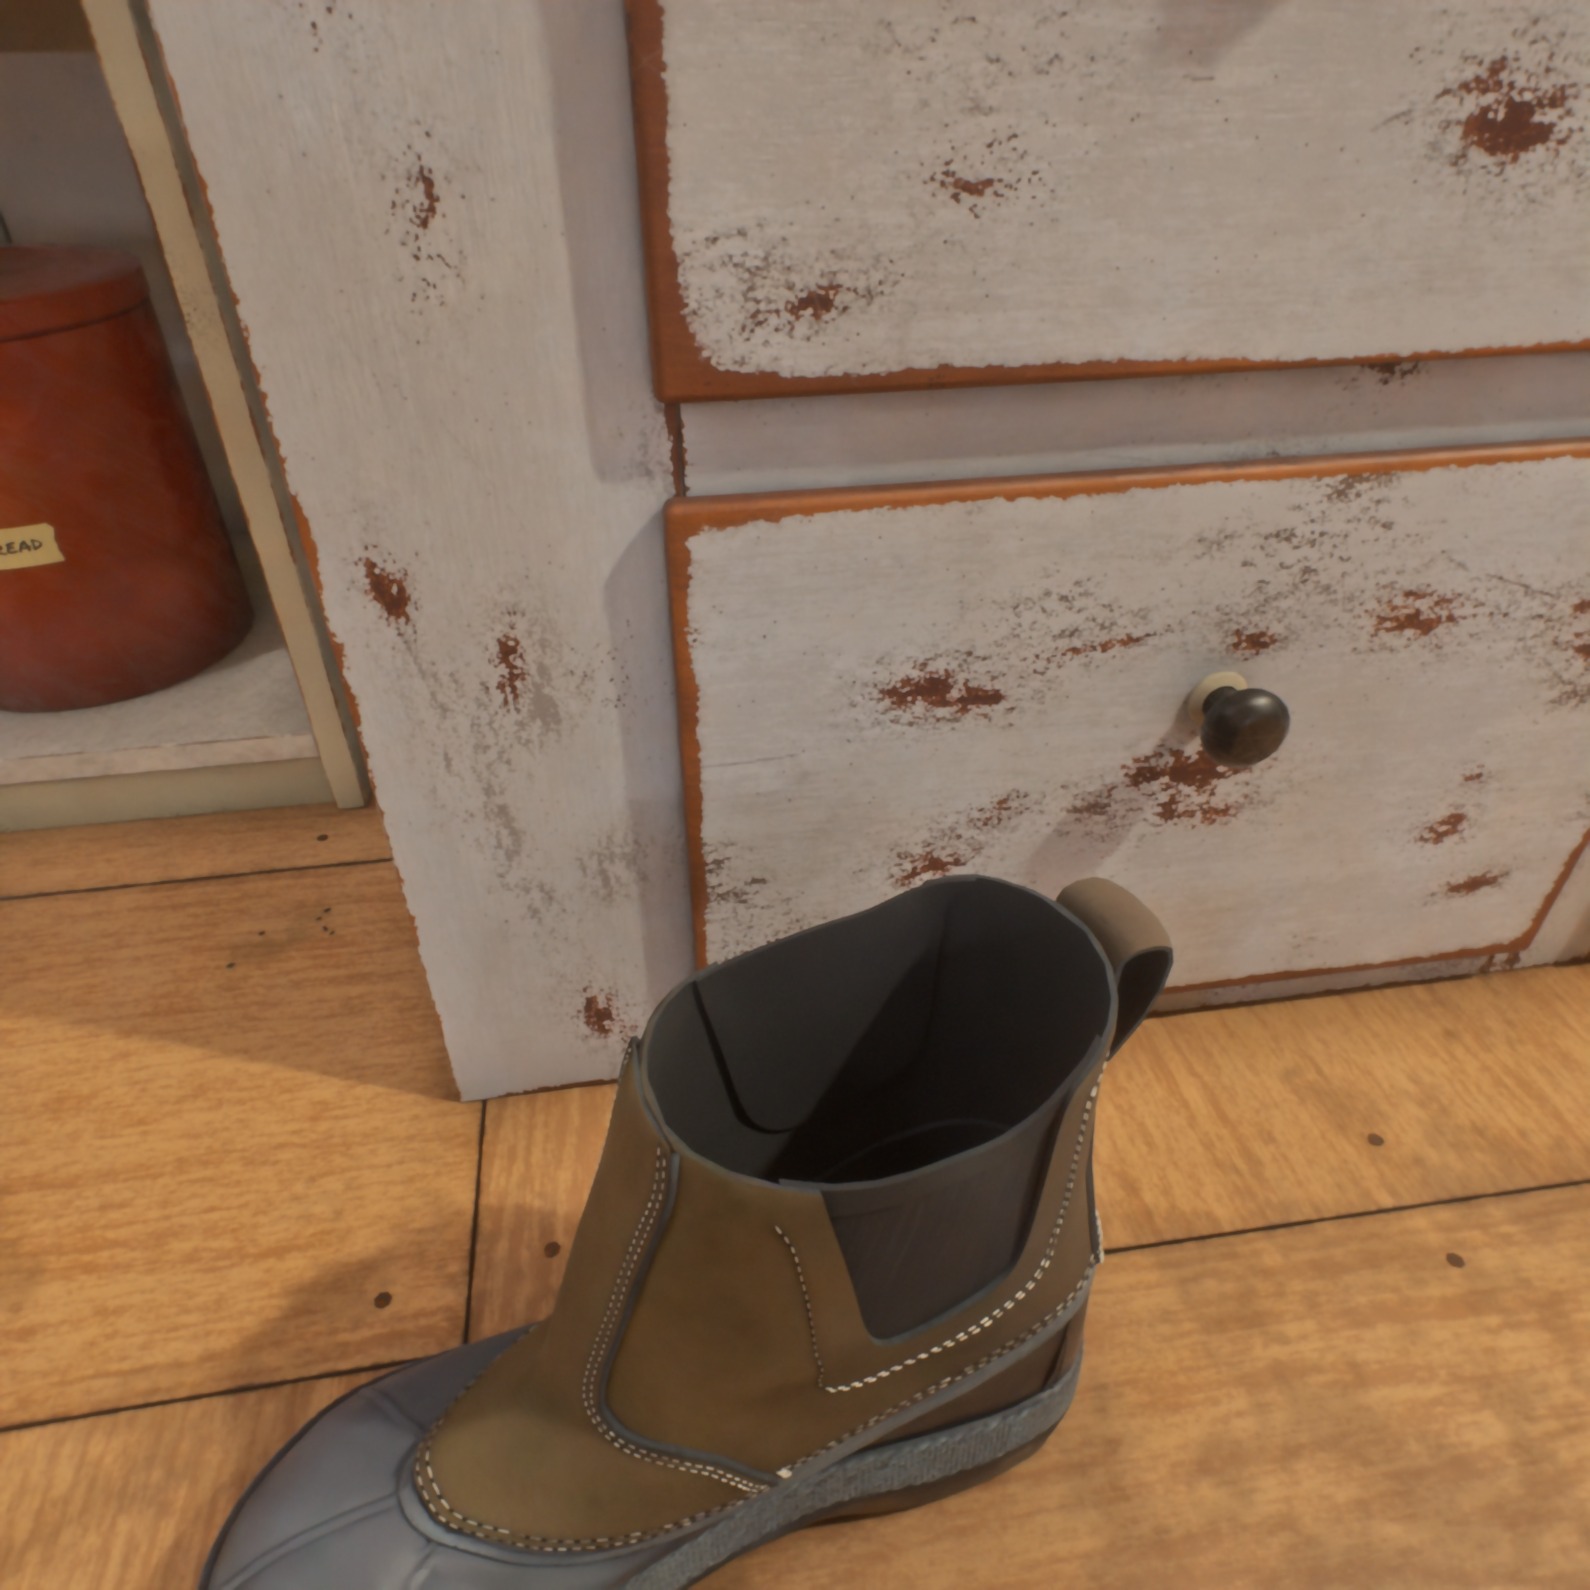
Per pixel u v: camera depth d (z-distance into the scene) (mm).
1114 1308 453
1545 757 497
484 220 317
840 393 352
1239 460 395
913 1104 394
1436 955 570
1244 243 343
